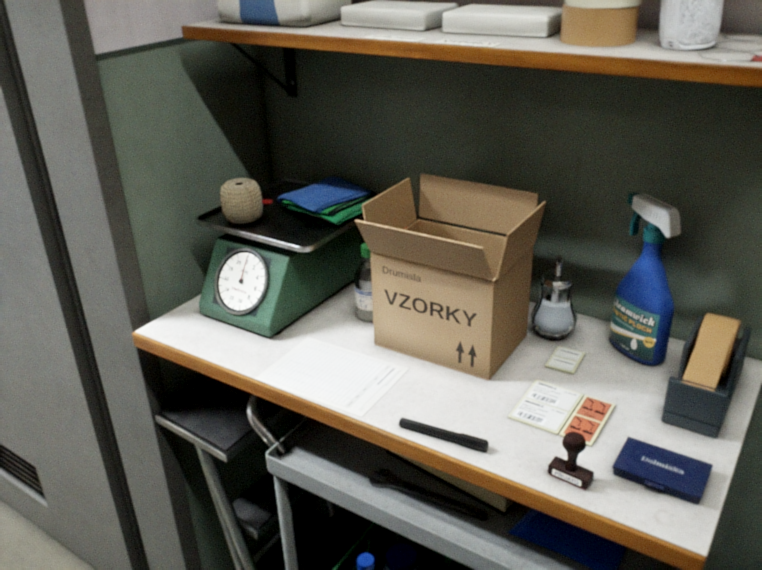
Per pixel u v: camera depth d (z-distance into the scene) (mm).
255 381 1181
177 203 1418
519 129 1261
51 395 1698
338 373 1193
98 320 1438
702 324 1080
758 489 1289
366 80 1395
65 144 1254
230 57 1447
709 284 1187
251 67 1502
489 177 1333
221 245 1358
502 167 1310
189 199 1442
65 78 1178
